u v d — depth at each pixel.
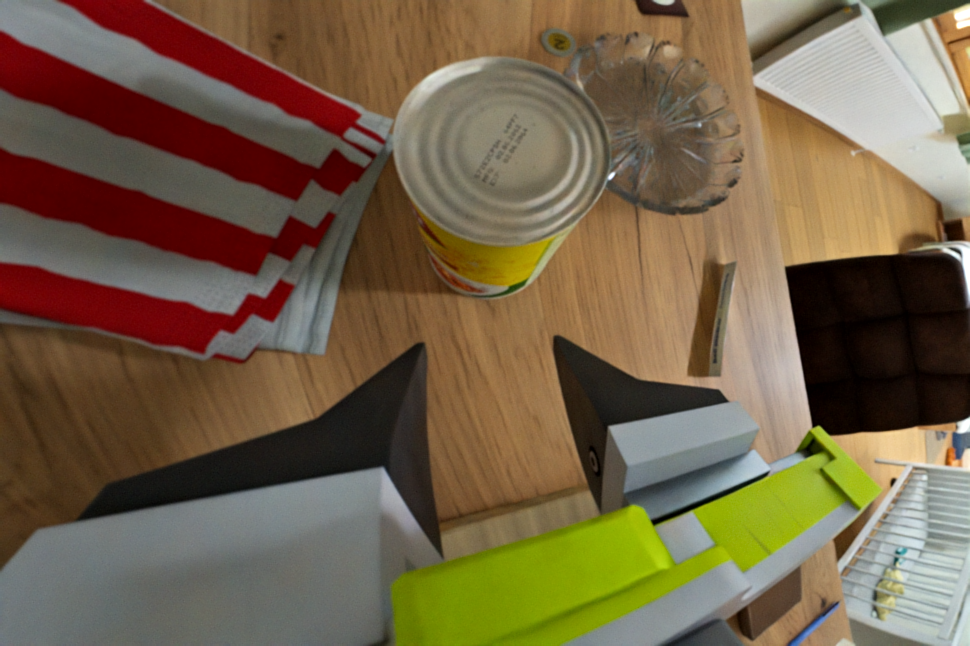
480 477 0.124
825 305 0.695
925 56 1.106
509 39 0.108
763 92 1.296
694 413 0.079
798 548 0.073
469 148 0.061
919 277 0.585
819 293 0.684
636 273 0.212
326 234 0.059
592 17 0.147
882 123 1.629
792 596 0.318
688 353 0.250
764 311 0.322
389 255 0.085
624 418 0.069
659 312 0.228
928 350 0.641
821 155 1.790
